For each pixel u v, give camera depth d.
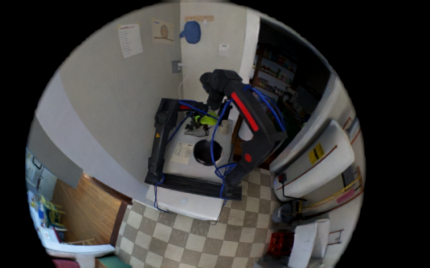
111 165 0.393
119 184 0.470
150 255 1.043
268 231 1.173
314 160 0.650
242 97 0.208
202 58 0.568
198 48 0.480
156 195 0.602
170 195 0.628
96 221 1.166
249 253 1.047
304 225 0.584
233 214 1.335
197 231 1.238
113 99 0.284
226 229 1.242
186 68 0.683
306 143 0.864
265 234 1.157
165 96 0.660
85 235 0.975
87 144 0.241
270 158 1.773
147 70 0.369
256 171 1.641
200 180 0.642
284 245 1.008
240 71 0.580
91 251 0.549
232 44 0.377
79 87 0.109
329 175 0.465
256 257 0.999
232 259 1.028
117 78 0.242
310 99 0.840
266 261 0.933
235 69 0.589
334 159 0.362
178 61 0.515
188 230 1.243
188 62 0.623
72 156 0.183
